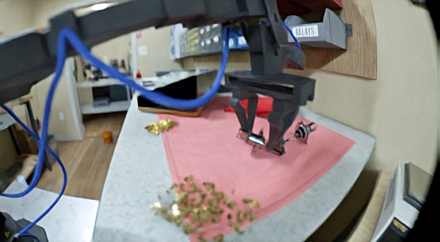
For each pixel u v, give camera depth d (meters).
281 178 0.158
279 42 0.159
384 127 0.123
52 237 0.156
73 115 1.932
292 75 0.167
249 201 0.126
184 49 1.375
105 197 0.147
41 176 1.095
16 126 1.135
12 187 0.232
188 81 0.380
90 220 0.240
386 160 0.099
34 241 0.116
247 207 0.128
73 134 2.002
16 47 0.052
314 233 0.266
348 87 0.244
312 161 0.171
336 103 0.289
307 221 0.085
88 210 0.268
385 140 0.115
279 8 0.340
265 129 0.305
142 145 0.275
